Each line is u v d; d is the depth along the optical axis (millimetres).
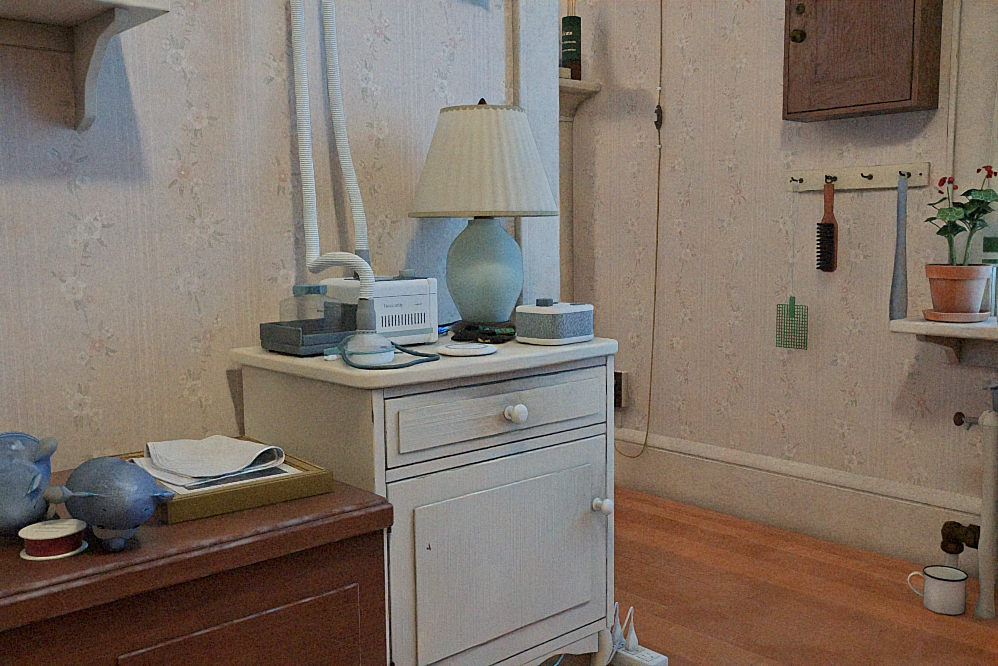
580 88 2930
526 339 1567
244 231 1596
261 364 1481
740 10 2595
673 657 1833
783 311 2569
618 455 3033
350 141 1723
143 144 1473
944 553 2277
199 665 1028
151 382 1508
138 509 974
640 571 2290
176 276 1523
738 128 2628
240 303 1600
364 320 1362
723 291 2708
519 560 1496
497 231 1717
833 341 2467
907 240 2302
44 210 1384
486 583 1452
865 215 2375
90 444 1451
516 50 1958
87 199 1423
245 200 1593
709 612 2044
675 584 2205
